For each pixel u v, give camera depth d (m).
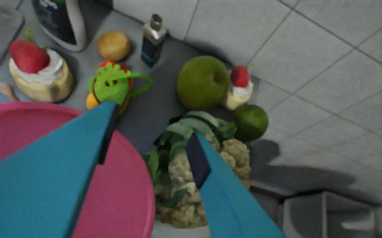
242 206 0.062
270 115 0.616
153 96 0.386
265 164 0.970
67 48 0.345
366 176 0.884
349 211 1.327
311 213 1.150
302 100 0.532
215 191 0.069
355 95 0.484
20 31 0.331
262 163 0.966
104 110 0.074
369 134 0.612
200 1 0.356
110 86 0.336
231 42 0.417
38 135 0.144
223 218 0.061
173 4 0.369
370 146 0.669
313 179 1.033
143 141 0.361
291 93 0.517
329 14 0.337
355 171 0.859
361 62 0.405
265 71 0.469
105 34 0.336
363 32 0.353
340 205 1.265
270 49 0.415
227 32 0.399
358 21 0.339
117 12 0.400
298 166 0.921
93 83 0.331
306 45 0.394
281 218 1.425
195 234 0.356
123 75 0.315
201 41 0.428
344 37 0.367
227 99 0.409
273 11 0.349
